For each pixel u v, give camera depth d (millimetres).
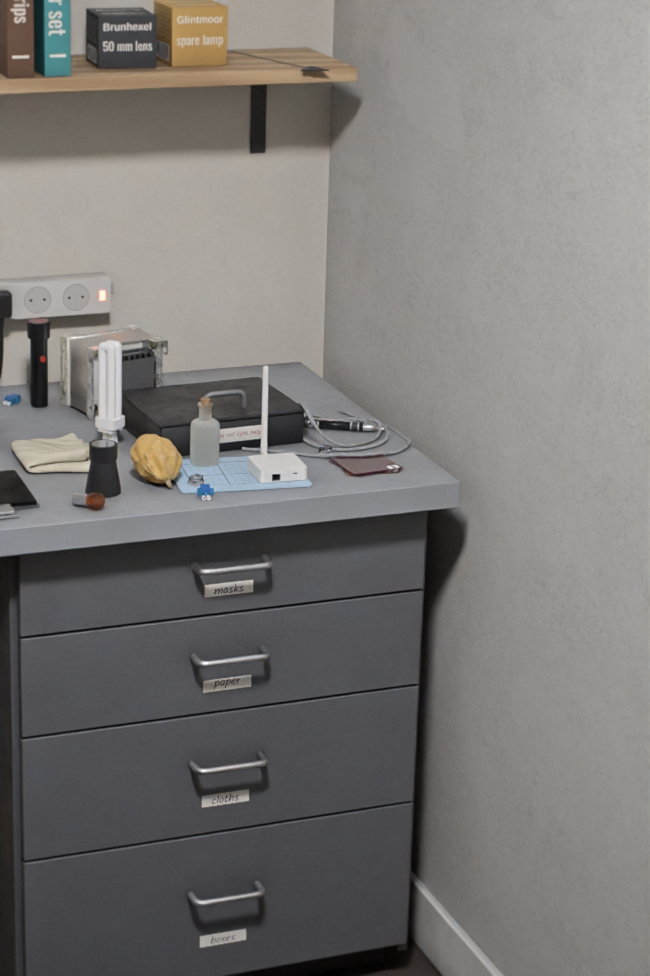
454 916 3462
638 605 2837
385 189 3441
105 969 3282
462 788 3389
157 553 3103
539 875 3173
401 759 3354
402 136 3365
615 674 2910
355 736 3312
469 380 3231
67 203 3502
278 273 3667
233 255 3629
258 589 3177
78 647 3104
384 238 3462
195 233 3594
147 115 3505
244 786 3270
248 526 3092
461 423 3269
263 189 3613
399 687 3317
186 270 3608
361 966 3514
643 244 2740
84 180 3501
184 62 3349
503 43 3032
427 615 3448
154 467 3113
